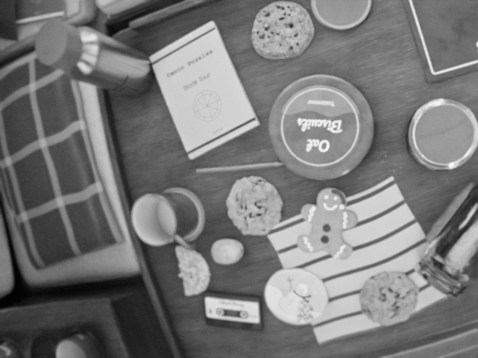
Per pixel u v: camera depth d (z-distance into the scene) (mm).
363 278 718
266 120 783
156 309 702
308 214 737
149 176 778
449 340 1322
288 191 757
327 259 728
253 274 731
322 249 724
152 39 830
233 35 818
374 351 712
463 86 770
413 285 700
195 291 719
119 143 795
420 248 721
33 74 1115
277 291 714
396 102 773
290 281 715
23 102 1093
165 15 810
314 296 708
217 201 761
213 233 750
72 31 587
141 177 779
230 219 753
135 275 1043
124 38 835
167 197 688
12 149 1066
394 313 687
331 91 717
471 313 690
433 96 770
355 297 711
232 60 809
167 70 802
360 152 695
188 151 770
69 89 1088
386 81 781
